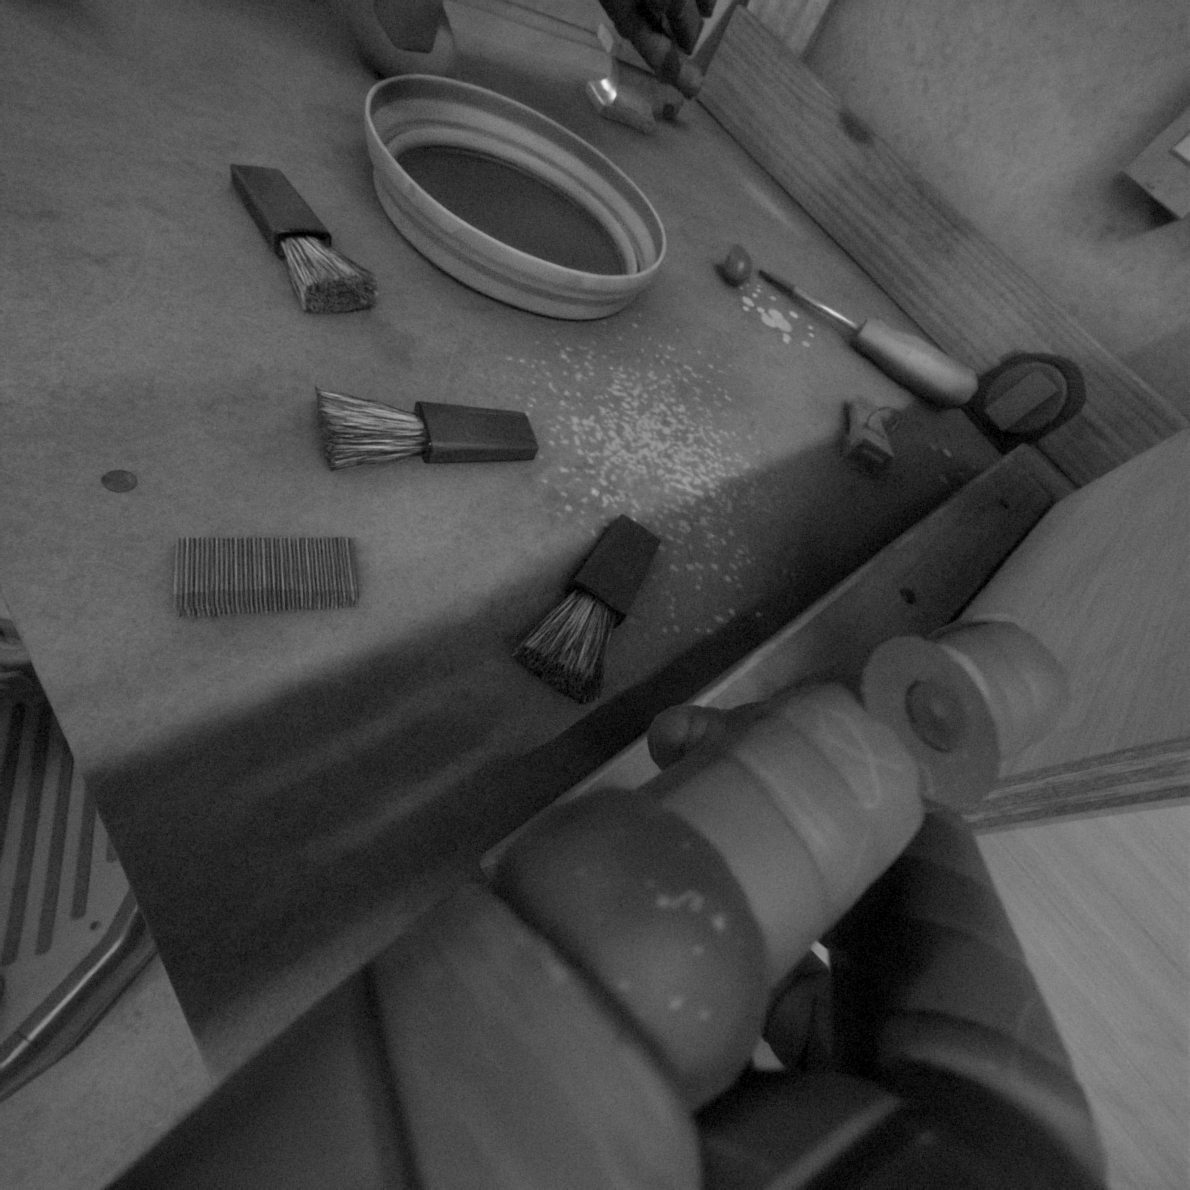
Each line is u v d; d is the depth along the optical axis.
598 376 0.313
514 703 0.197
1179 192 0.445
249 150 0.287
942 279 0.563
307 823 0.154
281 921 0.142
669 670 0.232
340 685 0.176
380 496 0.217
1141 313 0.510
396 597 0.199
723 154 0.615
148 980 0.739
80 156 0.239
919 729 0.052
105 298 0.210
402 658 0.189
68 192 0.228
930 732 0.052
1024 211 0.541
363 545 0.203
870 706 0.052
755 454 0.339
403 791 0.168
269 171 0.268
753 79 0.623
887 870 0.058
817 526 0.328
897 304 0.599
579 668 0.194
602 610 0.218
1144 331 0.513
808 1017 0.087
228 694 0.162
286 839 0.150
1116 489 0.309
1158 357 0.512
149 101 0.274
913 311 0.590
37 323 0.195
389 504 0.217
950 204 0.549
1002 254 0.530
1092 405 0.517
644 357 0.343
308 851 0.151
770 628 0.269
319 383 0.232
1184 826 0.083
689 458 0.308
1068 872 0.097
